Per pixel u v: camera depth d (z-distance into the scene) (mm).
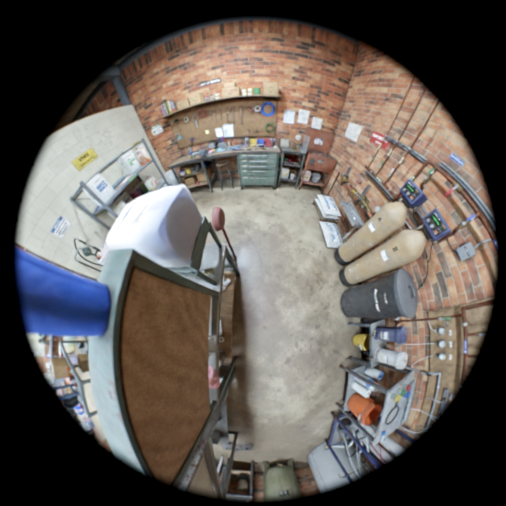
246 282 1495
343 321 1216
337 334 1150
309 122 1238
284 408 742
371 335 764
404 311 431
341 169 1523
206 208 2124
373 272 894
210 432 187
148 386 101
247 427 591
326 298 1372
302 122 1268
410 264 589
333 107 814
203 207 2144
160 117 866
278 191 2327
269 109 1099
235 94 767
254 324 1271
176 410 126
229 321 1098
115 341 80
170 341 224
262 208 2072
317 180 2140
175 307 277
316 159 1621
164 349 194
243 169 1888
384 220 692
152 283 201
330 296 1380
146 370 118
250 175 2011
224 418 563
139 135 919
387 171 664
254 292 1439
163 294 234
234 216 1992
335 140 1368
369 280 1205
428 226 275
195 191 2453
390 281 627
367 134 672
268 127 1445
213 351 518
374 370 593
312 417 613
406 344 400
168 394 138
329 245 1658
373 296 781
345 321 1213
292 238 1777
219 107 1018
